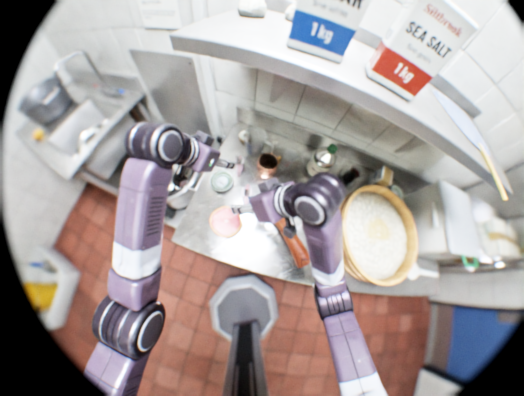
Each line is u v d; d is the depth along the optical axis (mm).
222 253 489
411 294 526
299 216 232
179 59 534
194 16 369
